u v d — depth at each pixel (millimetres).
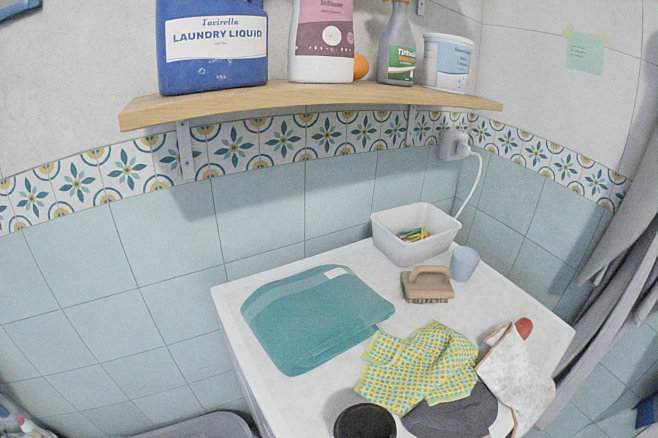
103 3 275
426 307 530
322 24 355
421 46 609
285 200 632
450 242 667
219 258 613
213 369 769
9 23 189
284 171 597
